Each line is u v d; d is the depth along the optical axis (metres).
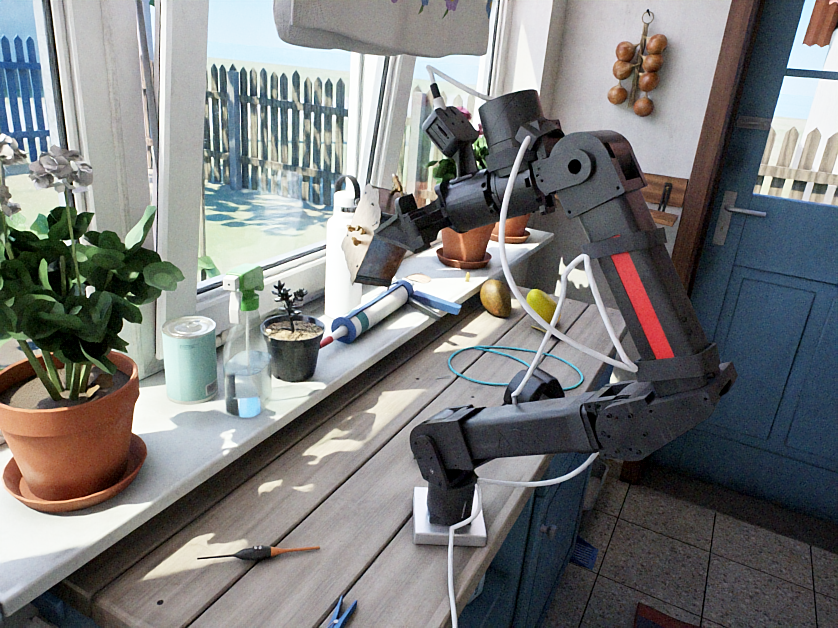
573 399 0.672
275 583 0.713
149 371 0.990
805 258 2.028
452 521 0.793
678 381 0.563
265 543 0.768
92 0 0.772
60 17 0.753
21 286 0.670
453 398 1.136
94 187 0.834
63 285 0.716
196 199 0.926
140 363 0.969
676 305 0.559
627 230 0.558
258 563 0.738
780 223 2.032
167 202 0.880
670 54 1.899
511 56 1.973
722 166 2.044
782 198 2.020
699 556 2.033
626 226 0.558
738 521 2.212
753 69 1.946
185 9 0.795
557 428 0.655
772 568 2.009
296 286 1.241
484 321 1.485
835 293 2.026
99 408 0.671
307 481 0.884
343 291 1.237
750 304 2.147
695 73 1.883
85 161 0.818
